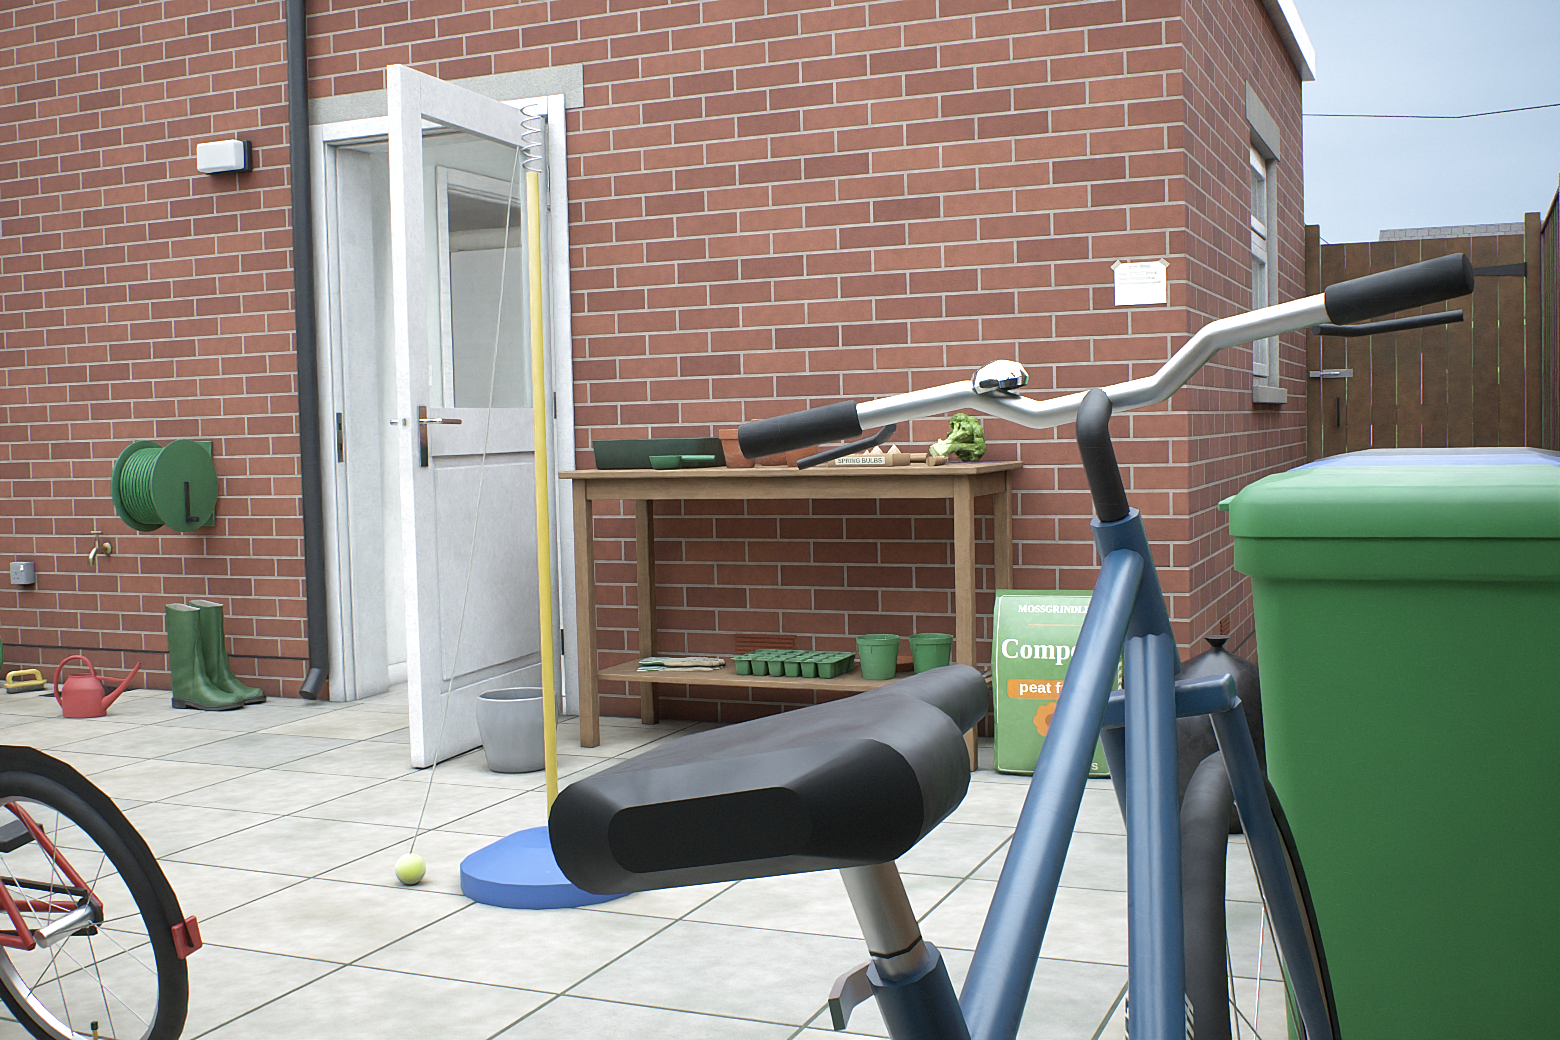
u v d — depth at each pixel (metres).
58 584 6.405
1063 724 1.015
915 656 4.707
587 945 3.027
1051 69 4.739
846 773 0.552
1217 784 1.383
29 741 5.193
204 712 5.697
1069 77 4.720
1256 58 6.231
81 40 6.187
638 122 5.272
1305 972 1.355
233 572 6.047
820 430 1.335
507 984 2.818
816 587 5.133
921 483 4.470
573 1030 2.594
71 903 2.451
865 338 5.016
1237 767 1.293
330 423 5.811
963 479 4.414
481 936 3.093
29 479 6.432
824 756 0.558
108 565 6.292
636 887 0.592
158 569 6.192
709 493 4.722
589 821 0.590
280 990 2.801
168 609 5.769
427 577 4.671
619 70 5.287
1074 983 2.755
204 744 5.099
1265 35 6.521
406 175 4.566
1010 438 4.858
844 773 0.552
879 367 5.005
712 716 5.304
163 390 6.126
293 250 5.756
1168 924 1.116
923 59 4.887
